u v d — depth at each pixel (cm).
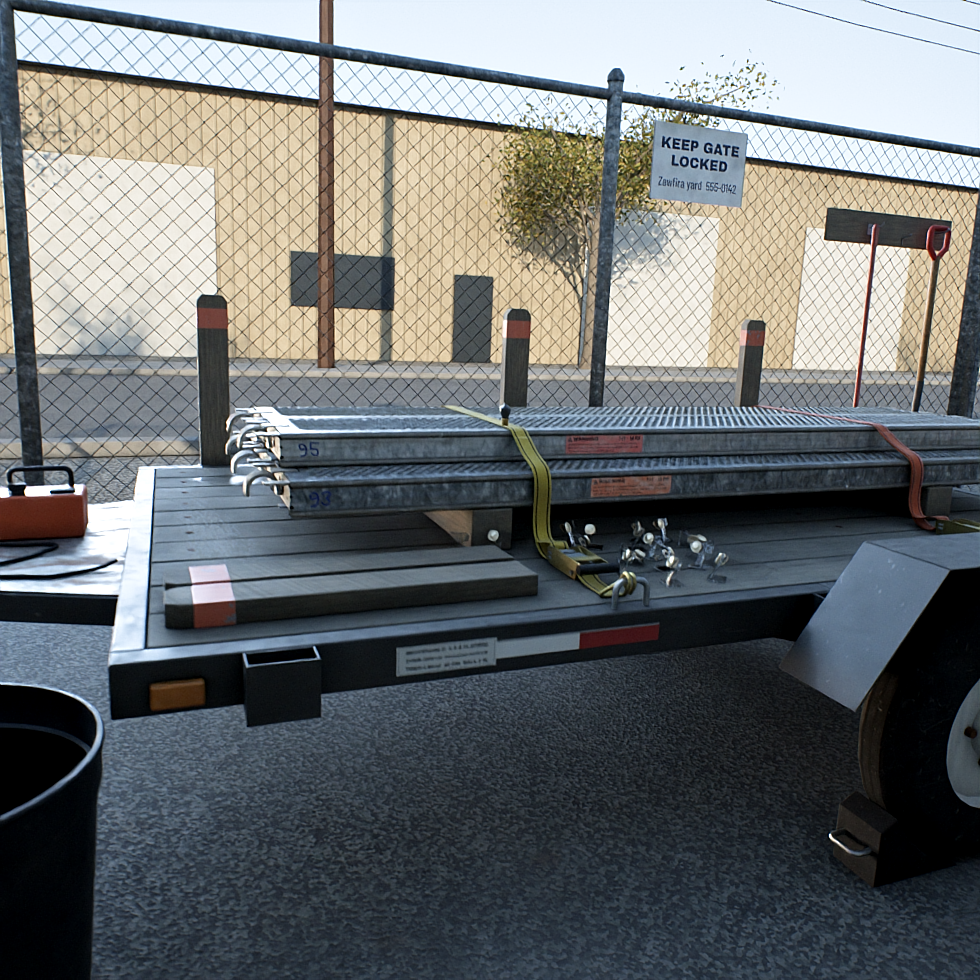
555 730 194.4
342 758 178.4
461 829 154.9
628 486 178.3
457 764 177.8
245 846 147.5
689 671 231.2
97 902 132.1
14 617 141.7
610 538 182.9
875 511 222.2
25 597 141.0
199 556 157.4
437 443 174.2
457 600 136.6
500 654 128.4
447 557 149.5
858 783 176.2
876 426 216.7
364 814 158.5
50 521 172.8
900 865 143.9
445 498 163.4
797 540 187.7
